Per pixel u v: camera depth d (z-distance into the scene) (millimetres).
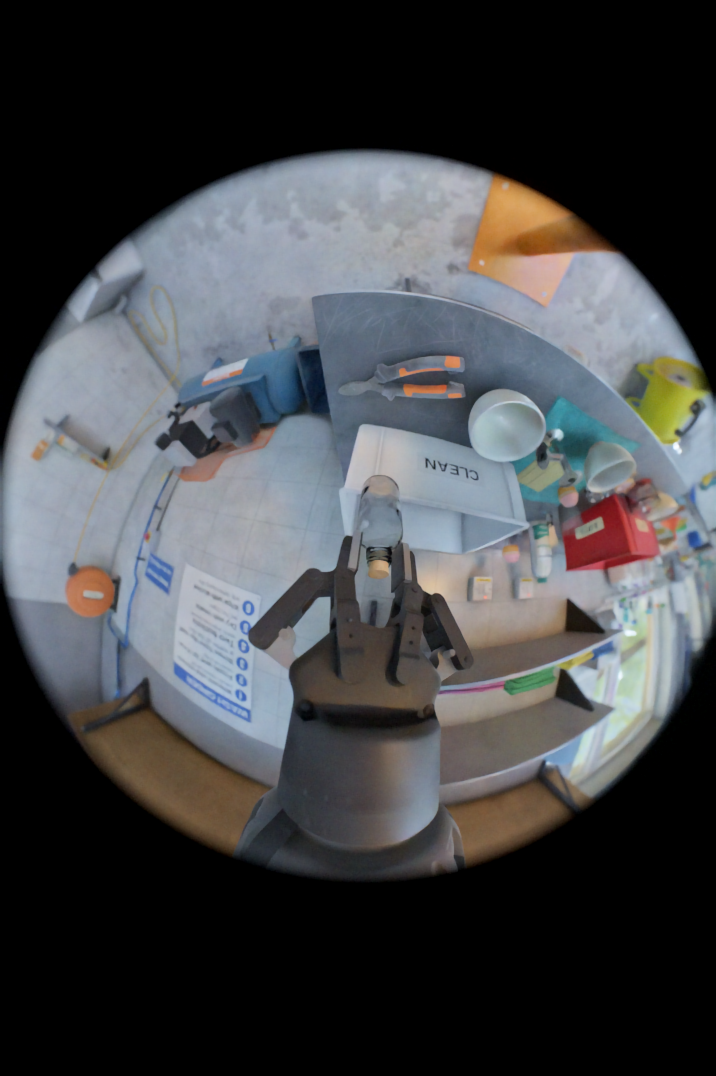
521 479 355
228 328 586
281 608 85
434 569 640
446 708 421
